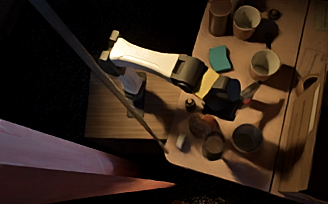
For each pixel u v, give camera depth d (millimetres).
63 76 2100
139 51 778
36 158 534
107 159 993
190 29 2094
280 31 1218
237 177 1088
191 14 2124
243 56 1207
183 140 1127
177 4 2156
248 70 1189
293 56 1185
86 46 2143
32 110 2056
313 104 875
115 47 797
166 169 1859
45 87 2092
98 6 2219
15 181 239
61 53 2149
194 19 2111
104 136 1223
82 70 2097
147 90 1256
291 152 1002
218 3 1106
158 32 2114
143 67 782
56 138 708
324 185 1047
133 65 801
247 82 1177
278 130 1116
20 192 267
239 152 1110
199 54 1230
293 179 914
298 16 1226
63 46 2162
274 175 1076
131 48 786
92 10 2216
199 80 749
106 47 2125
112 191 606
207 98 801
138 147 1762
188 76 728
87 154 816
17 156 478
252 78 1157
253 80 1174
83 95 2047
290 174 956
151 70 778
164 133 1200
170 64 747
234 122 1141
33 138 563
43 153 565
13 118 2055
